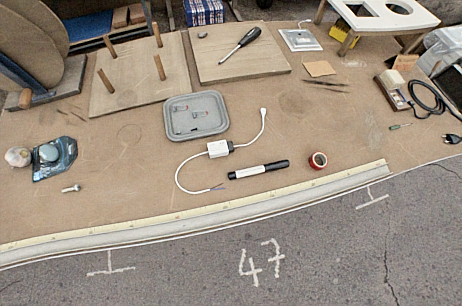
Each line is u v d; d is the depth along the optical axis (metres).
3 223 0.407
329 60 0.630
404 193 1.219
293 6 2.019
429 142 0.522
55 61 0.466
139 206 0.439
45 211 0.422
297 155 0.494
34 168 0.459
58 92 0.536
